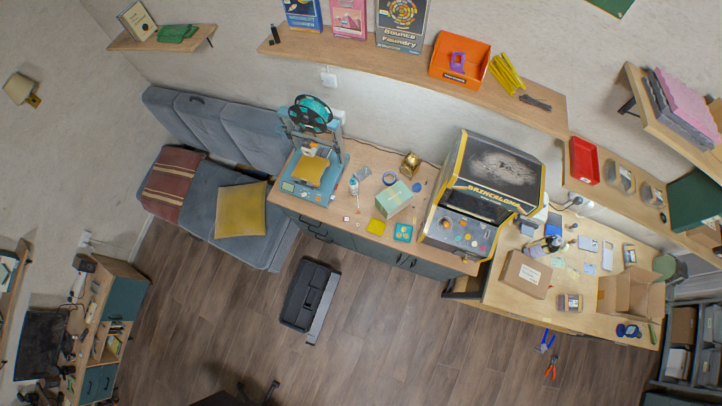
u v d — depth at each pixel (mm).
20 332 847
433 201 1043
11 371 711
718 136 294
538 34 535
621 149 700
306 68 1022
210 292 1866
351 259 1954
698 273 1188
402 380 1631
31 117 810
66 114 1042
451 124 1032
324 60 708
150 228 2065
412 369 1658
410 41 664
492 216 973
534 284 978
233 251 1561
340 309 1826
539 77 652
